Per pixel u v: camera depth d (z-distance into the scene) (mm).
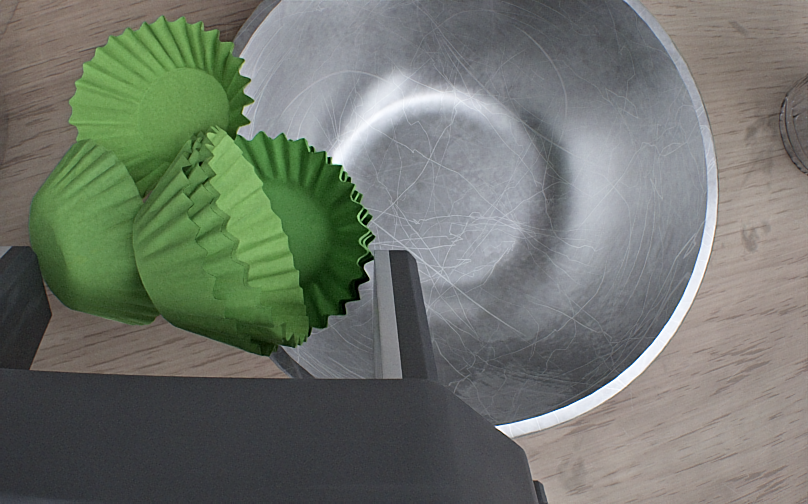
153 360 267
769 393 291
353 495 74
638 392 285
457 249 282
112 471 74
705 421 287
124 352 266
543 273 279
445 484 77
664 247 240
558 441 280
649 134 250
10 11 273
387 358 114
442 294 279
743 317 293
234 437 81
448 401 90
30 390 84
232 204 151
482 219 284
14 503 69
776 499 287
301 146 150
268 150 153
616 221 265
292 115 257
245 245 154
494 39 270
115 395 85
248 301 119
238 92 162
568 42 258
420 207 282
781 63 307
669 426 285
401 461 79
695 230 227
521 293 279
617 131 263
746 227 297
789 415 291
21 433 77
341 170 147
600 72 258
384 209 280
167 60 171
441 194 283
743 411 289
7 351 131
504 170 287
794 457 290
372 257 159
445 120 286
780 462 289
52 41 274
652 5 302
